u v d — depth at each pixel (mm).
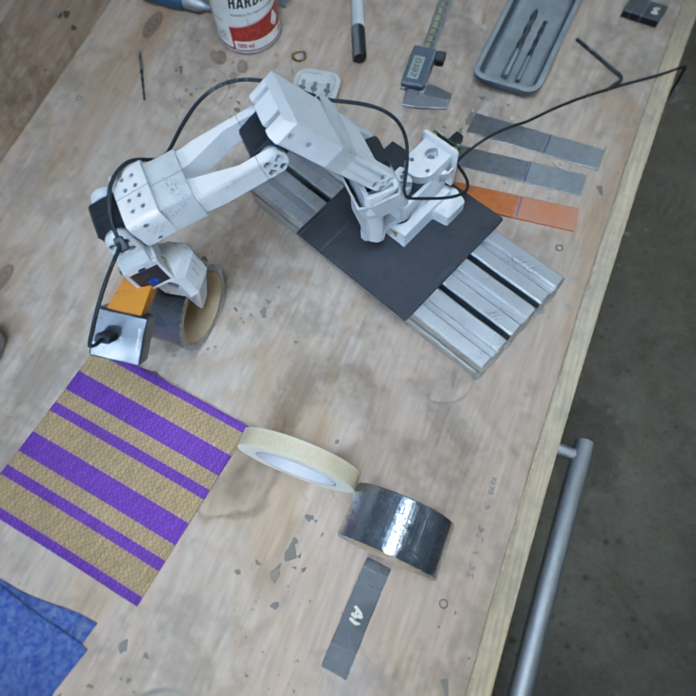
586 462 733
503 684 1371
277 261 743
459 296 670
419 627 594
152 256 525
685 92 1895
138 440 670
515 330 651
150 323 541
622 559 1446
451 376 679
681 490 1493
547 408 661
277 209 733
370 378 684
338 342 701
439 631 591
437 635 590
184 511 641
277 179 736
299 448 543
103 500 650
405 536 533
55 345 719
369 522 542
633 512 1481
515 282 671
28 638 608
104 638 606
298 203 730
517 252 683
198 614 608
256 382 689
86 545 635
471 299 667
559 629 1402
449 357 682
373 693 577
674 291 1673
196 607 611
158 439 669
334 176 734
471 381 676
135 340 534
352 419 668
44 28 815
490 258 683
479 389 672
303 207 728
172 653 598
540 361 680
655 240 1729
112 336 521
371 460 651
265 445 549
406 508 540
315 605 605
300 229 703
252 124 491
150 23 886
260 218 765
